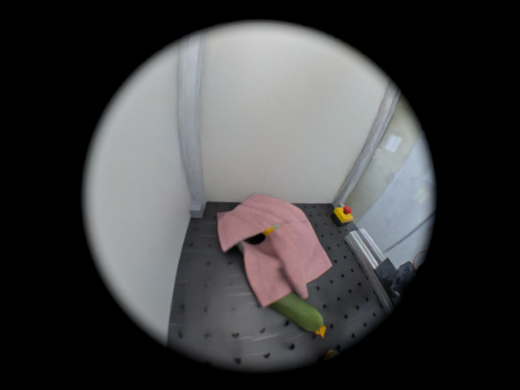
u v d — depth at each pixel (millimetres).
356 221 1380
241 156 299
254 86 186
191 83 134
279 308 146
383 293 155
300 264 188
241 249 209
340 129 275
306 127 267
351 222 429
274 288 170
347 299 174
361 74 154
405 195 691
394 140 760
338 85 185
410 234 620
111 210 61
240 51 128
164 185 167
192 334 100
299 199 454
